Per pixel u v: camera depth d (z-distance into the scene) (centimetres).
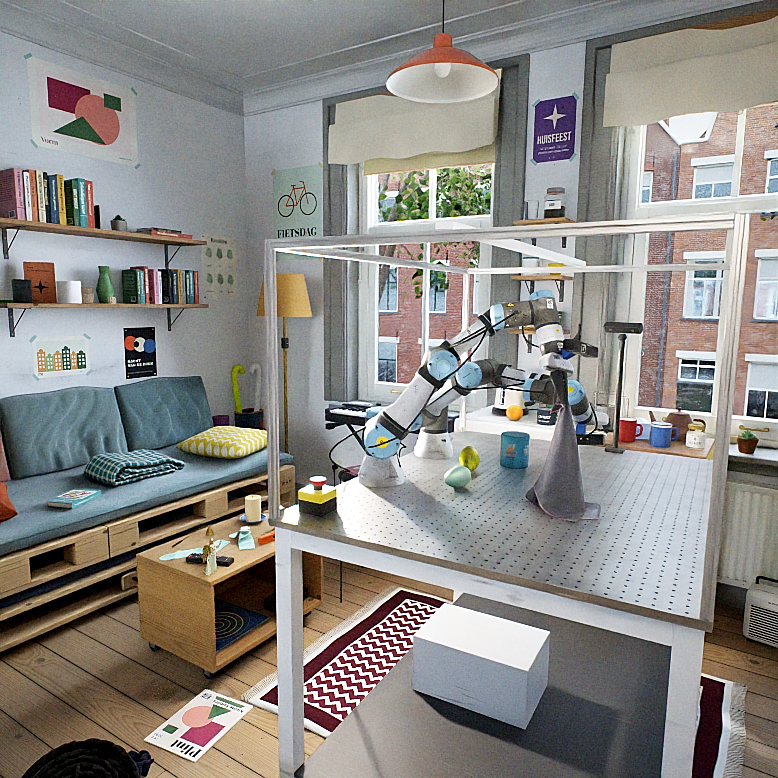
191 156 377.8
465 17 285.1
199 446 331.4
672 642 100.1
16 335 300.4
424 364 152.5
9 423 289.5
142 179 350.9
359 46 318.5
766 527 260.0
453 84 215.5
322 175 380.1
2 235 290.8
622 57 273.1
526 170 309.2
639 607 100.9
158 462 298.2
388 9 279.5
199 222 387.3
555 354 145.2
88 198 306.6
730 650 243.4
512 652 169.1
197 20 292.5
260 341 426.1
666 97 258.9
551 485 143.7
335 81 361.4
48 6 280.0
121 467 284.2
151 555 230.7
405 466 185.4
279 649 144.8
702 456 234.4
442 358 148.8
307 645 243.8
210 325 401.9
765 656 239.5
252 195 414.4
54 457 301.4
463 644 172.8
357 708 171.1
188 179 377.4
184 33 306.8
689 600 103.2
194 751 185.2
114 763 129.4
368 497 155.5
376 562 127.7
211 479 308.1
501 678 164.8
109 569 266.6
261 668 228.2
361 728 163.1
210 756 183.8
